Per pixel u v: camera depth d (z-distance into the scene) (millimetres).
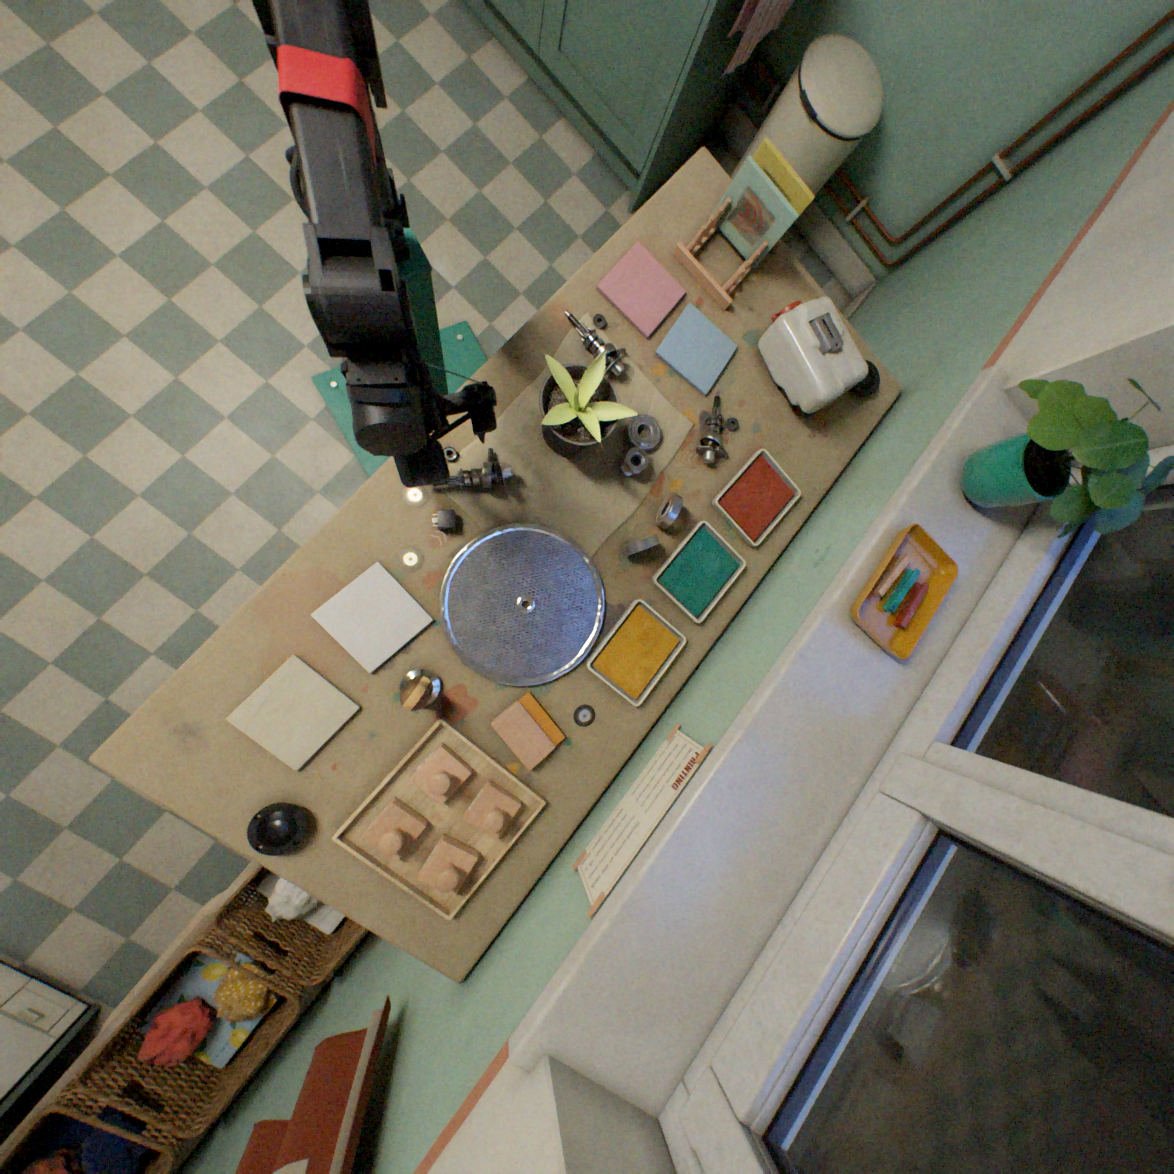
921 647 657
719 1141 460
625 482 792
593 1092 507
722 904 568
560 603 760
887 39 1370
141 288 1329
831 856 593
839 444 915
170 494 1343
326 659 667
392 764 689
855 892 521
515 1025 572
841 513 821
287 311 1428
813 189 1537
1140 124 975
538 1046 506
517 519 742
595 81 1448
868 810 574
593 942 526
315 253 336
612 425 664
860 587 630
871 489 798
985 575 692
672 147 1586
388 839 631
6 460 1245
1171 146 810
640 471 763
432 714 705
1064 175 1112
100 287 1304
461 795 712
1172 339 543
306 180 337
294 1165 586
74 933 1274
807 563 793
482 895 722
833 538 783
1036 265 898
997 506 651
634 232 802
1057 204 1024
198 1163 1056
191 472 1357
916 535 642
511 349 743
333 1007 1073
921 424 819
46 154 1274
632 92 1403
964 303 1047
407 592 689
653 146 1482
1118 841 390
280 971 1115
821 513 881
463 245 1572
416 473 484
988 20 1229
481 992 672
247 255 1401
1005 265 1015
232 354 1388
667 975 548
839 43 1306
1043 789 472
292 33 330
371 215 350
